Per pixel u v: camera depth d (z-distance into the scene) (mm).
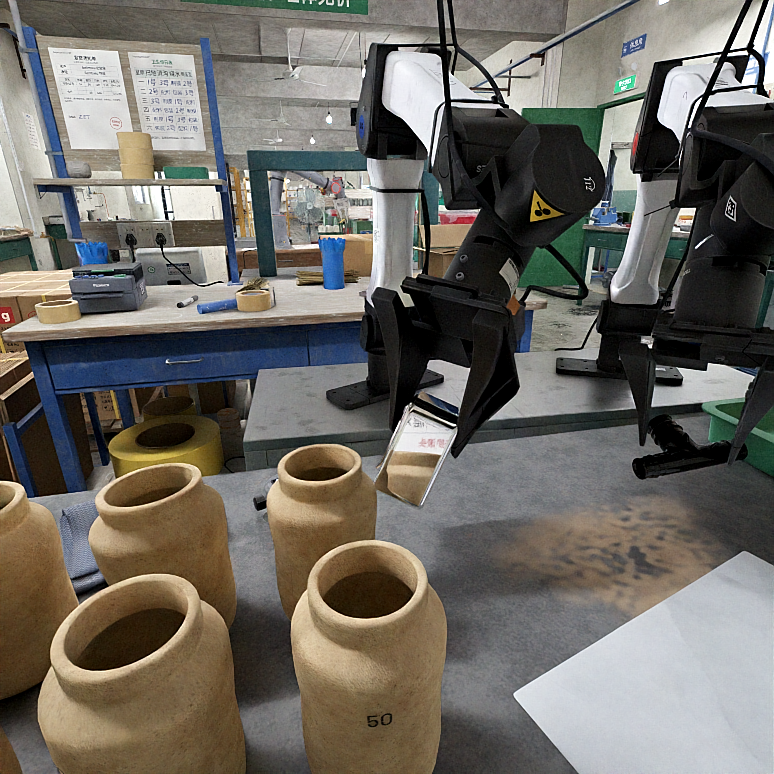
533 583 414
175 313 1503
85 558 435
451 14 507
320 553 330
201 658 222
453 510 511
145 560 302
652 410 734
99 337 1395
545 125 331
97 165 1771
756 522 489
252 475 580
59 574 334
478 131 394
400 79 524
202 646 226
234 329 1471
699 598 397
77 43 1641
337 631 220
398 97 536
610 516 499
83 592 410
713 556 444
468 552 451
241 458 1916
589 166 333
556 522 490
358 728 226
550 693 323
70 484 1525
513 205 347
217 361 1490
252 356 1509
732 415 645
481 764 284
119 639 257
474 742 295
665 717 308
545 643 359
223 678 228
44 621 322
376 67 537
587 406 733
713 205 399
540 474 576
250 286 1641
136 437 1764
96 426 2066
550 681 331
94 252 1710
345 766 239
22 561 302
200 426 1852
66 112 1697
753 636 363
